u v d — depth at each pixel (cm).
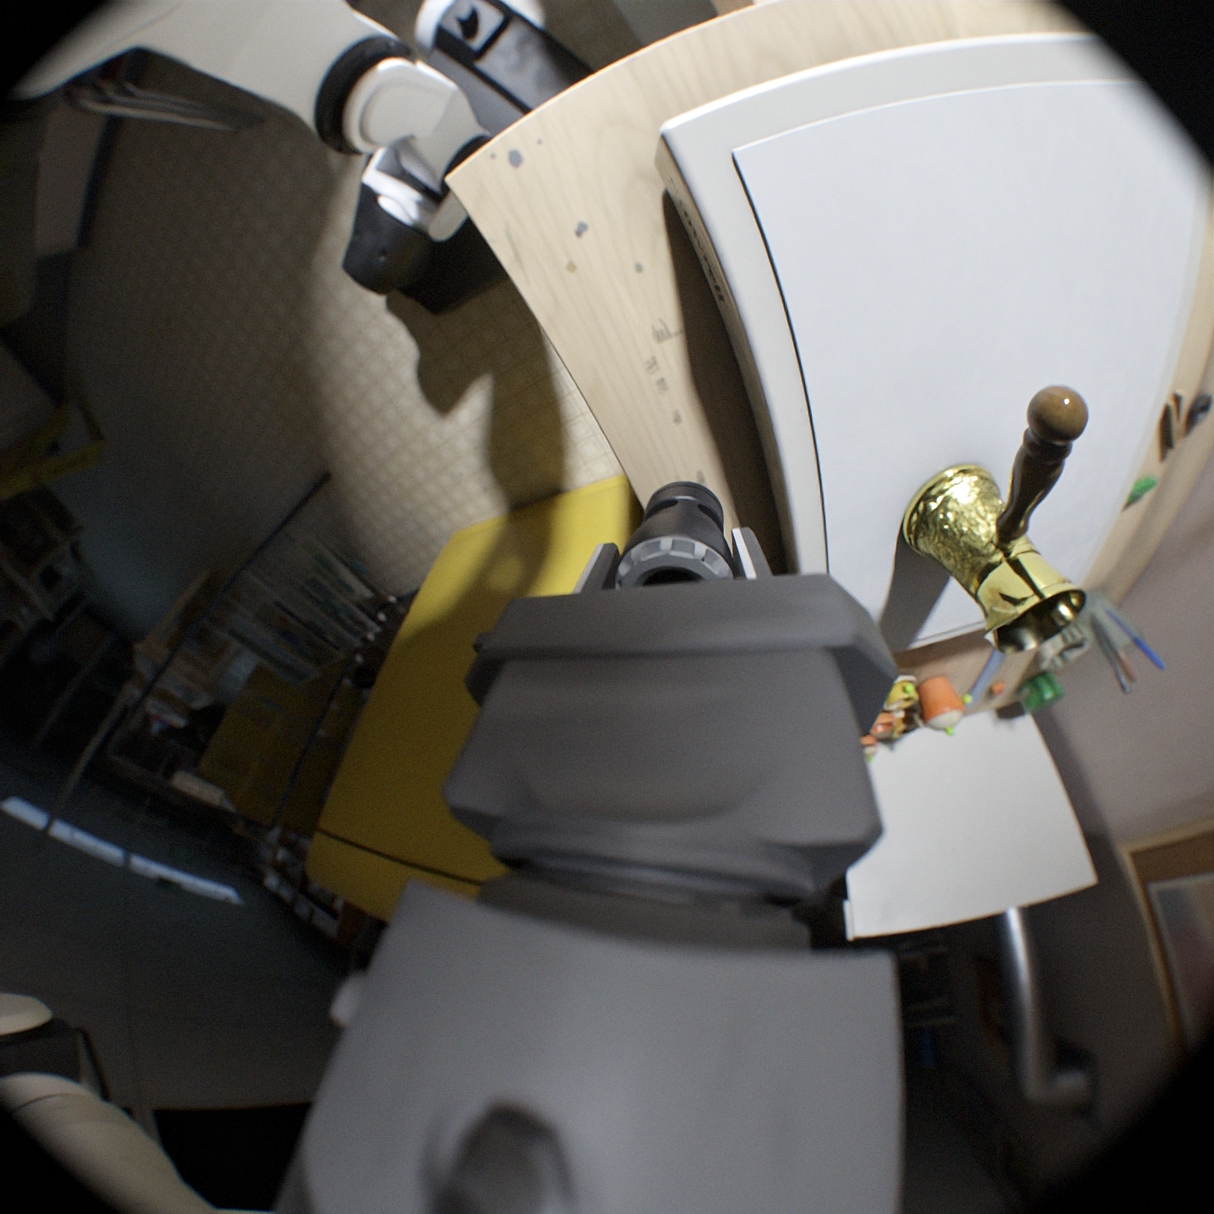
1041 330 9.5
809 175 8.8
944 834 47.6
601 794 5.5
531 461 119.1
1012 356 11.2
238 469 127.7
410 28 26.6
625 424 25.6
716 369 21.6
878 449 17.7
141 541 176.4
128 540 177.5
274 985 122.3
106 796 273.3
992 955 52.9
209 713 636.8
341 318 83.5
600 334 20.9
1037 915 39.5
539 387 99.6
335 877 59.3
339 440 116.7
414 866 58.4
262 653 111.2
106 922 80.5
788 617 7.3
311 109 14.5
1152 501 15.7
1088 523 16.0
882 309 12.2
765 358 15.8
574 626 9.1
